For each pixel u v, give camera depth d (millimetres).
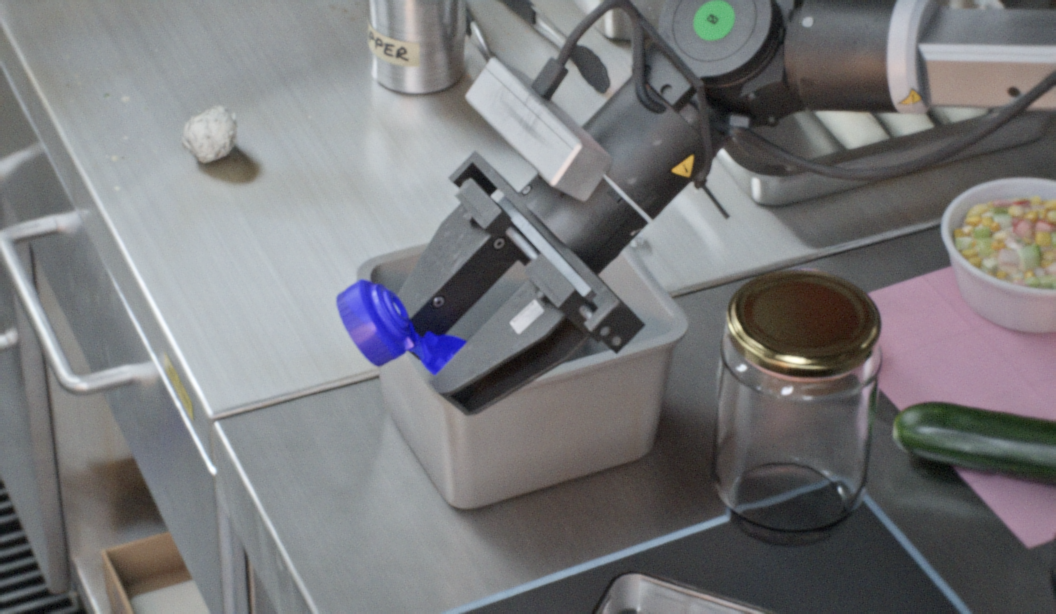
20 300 1911
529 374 1342
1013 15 1302
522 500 1602
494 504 1599
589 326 1304
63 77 1937
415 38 1896
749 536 1576
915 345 1718
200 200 1826
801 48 1315
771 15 1317
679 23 1334
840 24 1309
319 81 1938
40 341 1876
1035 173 1864
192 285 1755
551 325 1320
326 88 1931
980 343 1721
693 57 1325
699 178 1367
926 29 1307
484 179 1416
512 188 1388
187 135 1851
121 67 1947
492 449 1562
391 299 1351
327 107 1913
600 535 1580
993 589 1550
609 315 1304
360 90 1930
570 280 1328
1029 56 1275
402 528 1582
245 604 1767
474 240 1377
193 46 1970
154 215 1812
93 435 2342
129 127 1890
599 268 1354
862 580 1549
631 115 1337
